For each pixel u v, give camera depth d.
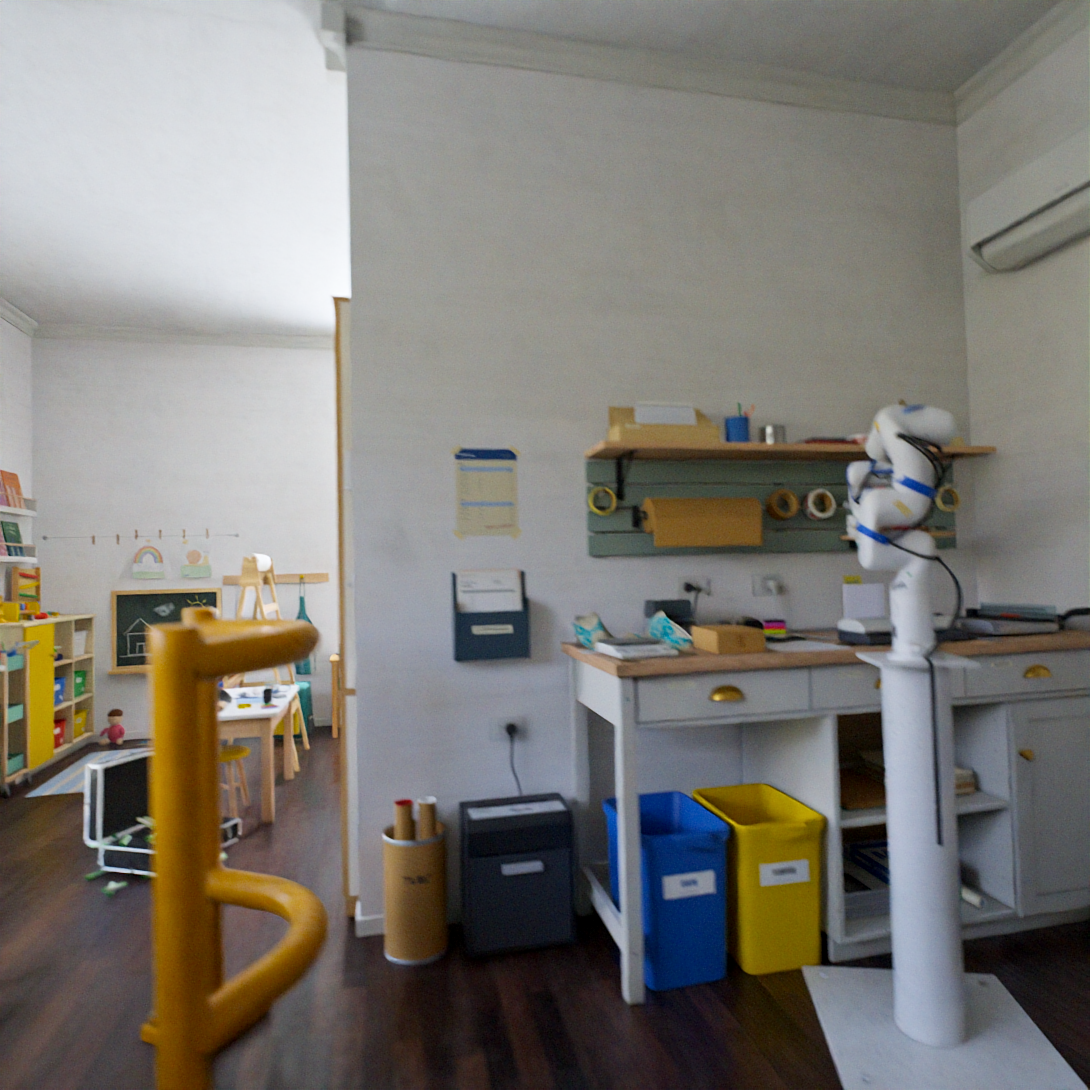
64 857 3.035
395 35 2.430
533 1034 1.800
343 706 2.460
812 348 2.768
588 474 2.519
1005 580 2.762
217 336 5.463
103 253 4.092
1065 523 2.513
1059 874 2.214
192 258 4.186
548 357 2.532
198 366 5.459
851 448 2.515
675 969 1.979
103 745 5.079
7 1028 1.880
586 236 2.581
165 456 5.383
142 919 2.464
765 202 2.748
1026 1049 1.680
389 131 2.439
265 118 2.923
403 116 2.452
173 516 5.379
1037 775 2.211
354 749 2.465
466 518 2.444
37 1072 1.708
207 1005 1.250
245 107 2.851
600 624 2.299
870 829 2.699
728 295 2.697
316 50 2.552
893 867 1.777
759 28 2.502
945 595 2.857
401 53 2.458
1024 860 2.179
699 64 2.643
